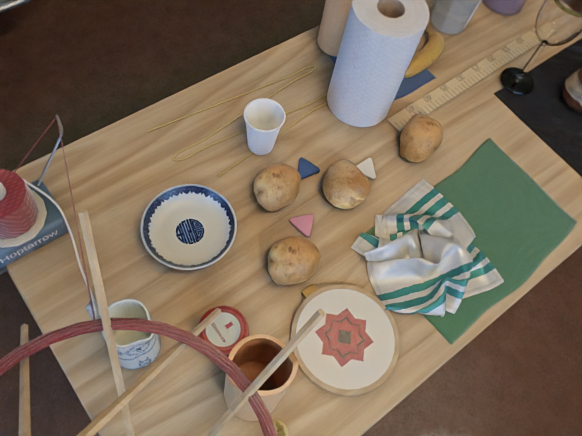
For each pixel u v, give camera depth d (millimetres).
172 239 878
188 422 763
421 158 986
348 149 1013
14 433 1425
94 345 796
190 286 855
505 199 1002
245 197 940
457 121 1076
